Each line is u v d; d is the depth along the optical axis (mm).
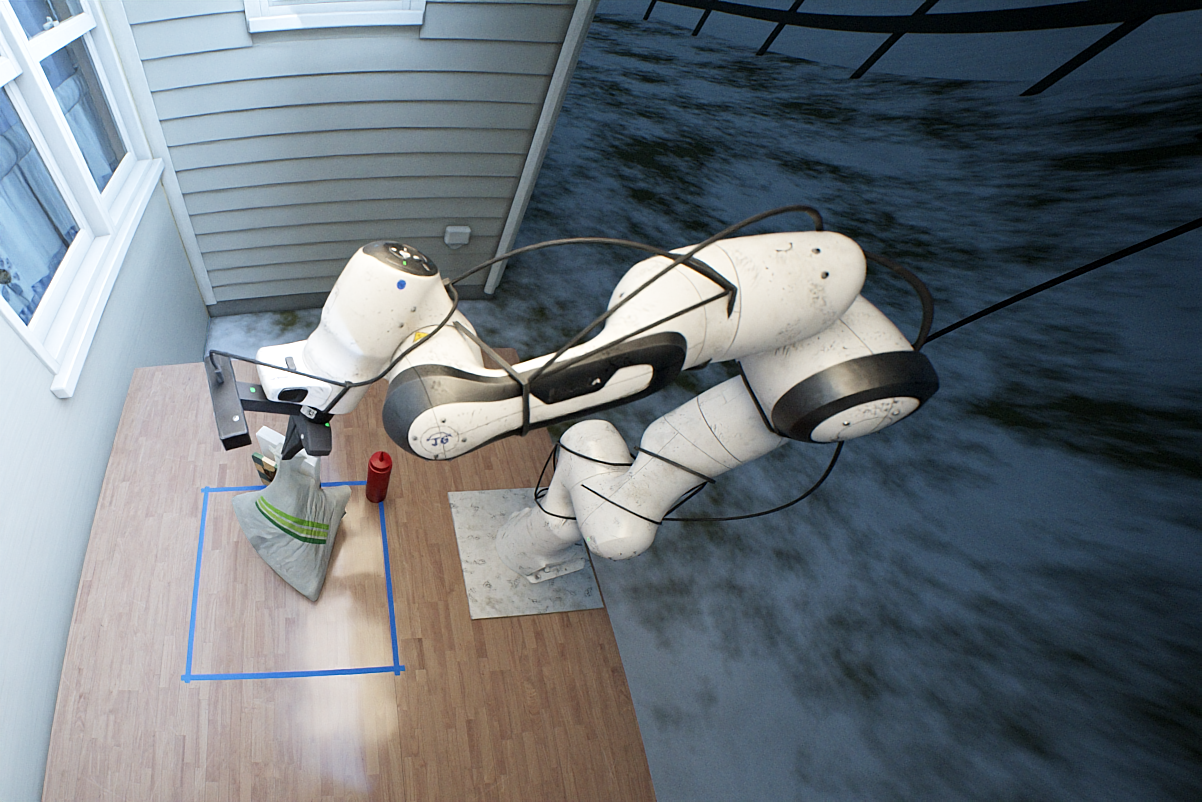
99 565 931
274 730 759
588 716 744
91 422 1138
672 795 1254
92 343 1157
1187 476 1794
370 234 2097
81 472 1074
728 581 1618
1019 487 1784
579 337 254
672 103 4986
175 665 821
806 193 3534
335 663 816
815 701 1356
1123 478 1796
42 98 870
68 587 974
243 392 415
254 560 927
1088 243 2832
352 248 2172
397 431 338
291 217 1981
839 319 272
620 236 2968
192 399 1167
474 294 2511
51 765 727
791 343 280
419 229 2083
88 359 1133
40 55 871
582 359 270
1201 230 2788
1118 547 1624
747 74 5931
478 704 768
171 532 967
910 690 1354
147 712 777
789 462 1903
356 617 859
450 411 306
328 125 1592
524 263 2755
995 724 1299
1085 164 3469
